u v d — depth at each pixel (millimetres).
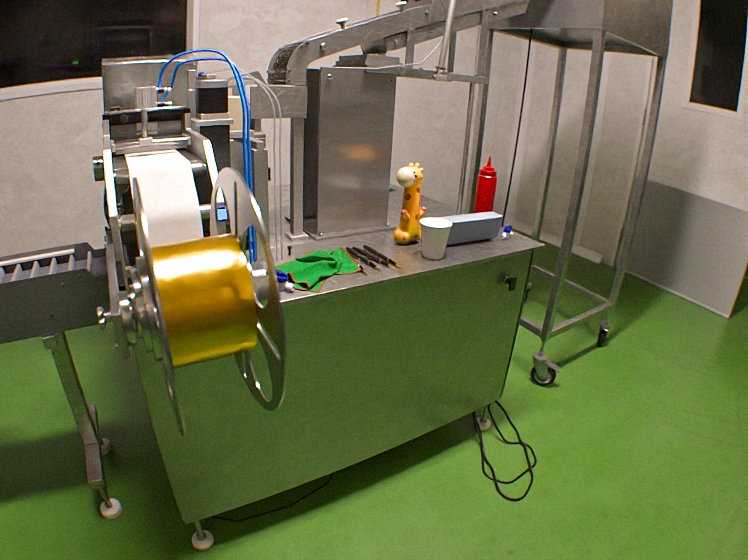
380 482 1217
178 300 412
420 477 1241
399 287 970
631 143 2632
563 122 3051
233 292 440
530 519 1098
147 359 713
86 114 1823
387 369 1046
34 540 854
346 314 917
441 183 3181
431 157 3046
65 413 1314
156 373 731
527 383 1686
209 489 888
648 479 1206
